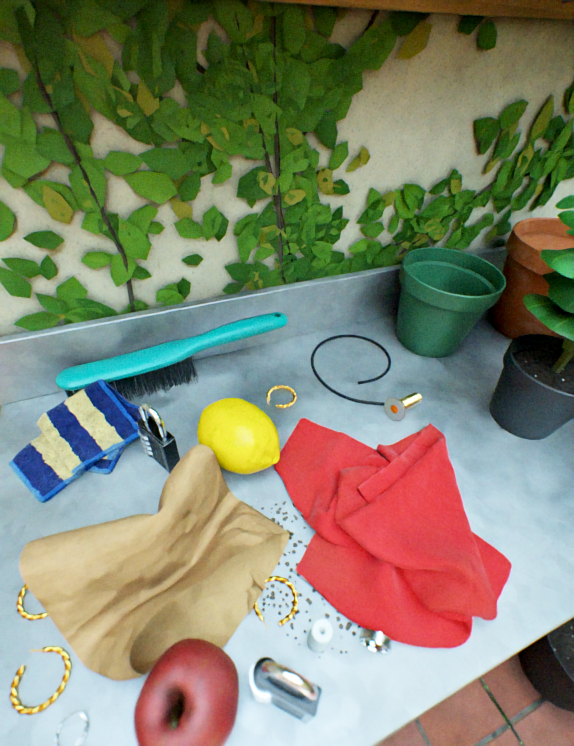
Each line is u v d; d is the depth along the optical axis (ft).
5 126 1.026
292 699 0.785
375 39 1.236
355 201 1.626
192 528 1.096
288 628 1.030
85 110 1.065
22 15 0.911
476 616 0.987
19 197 1.154
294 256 1.666
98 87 1.050
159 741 0.727
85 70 1.018
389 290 1.992
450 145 1.627
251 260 1.618
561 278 1.261
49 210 1.187
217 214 1.412
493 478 1.402
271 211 1.493
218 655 0.837
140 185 1.247
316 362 1.816
